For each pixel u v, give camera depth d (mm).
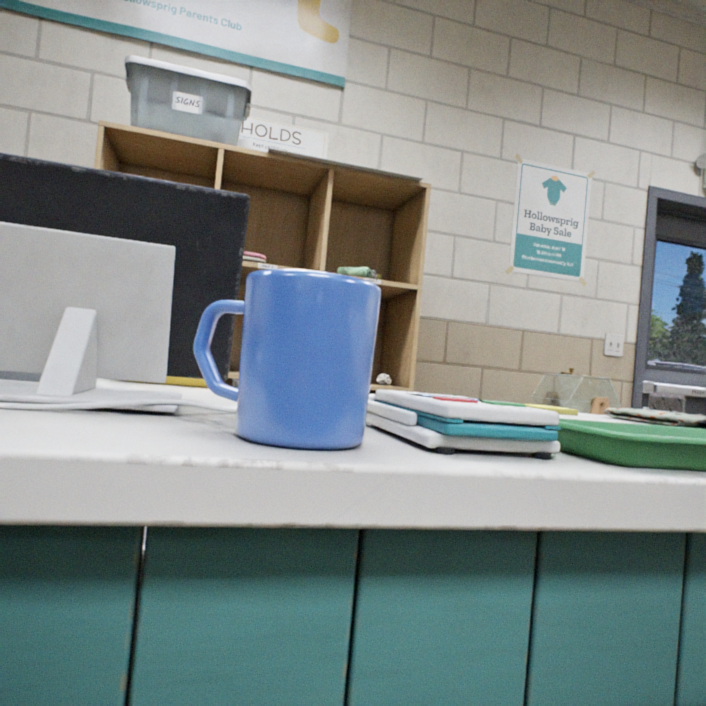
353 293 297
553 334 2725
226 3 2284
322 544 285
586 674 328
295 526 257
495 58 2640
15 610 247
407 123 2519
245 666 274
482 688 309
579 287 2763
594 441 358
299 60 2364
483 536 310
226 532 272
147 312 461
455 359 2580
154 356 481
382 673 293
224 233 446
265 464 253
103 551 257
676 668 349
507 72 2658
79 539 254
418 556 299
